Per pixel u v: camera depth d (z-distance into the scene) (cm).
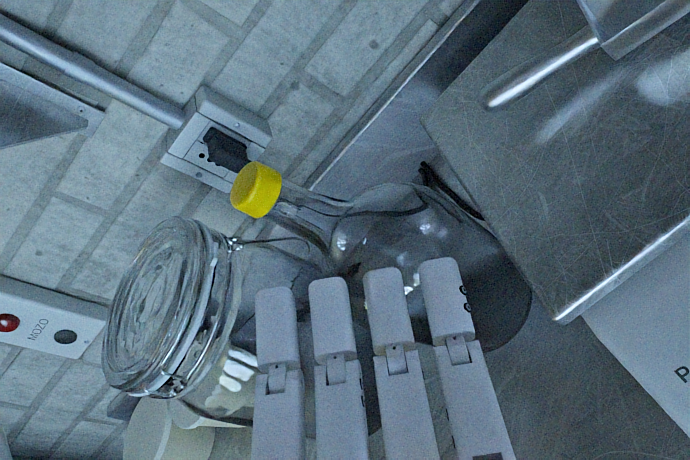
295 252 70.3
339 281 20.5
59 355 75.8
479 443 15.9
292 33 54.4
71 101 53.2
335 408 17.7
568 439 42.5
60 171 58.6
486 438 16.0
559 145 39.4
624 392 40.8
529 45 45.2
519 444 45.3
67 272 67.4
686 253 32.9
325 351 19.2
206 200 64.9
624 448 39.5
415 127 62.1
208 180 58.8
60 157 57.4
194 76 55.0
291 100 59.1
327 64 57.3
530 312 48.9
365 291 20.3
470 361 18.4
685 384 32.8
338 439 16.9
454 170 46.4
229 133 55.8
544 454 43.5
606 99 37.9
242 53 54.5
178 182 62.3
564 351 45.3
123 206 63.1
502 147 43.3
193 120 54.0
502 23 56.2
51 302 66.5
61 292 69.3
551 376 45.4
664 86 35.1
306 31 54.6
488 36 56.8
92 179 59.7
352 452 16.5
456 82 50.3
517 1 55.0
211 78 55.7
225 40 53.5
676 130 33.5
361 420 17.3
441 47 56.4
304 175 65.6
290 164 64.5
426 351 56.0
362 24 55.3
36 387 79.0
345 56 57.1
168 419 73.6
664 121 34.2
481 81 47.9
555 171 38.8
